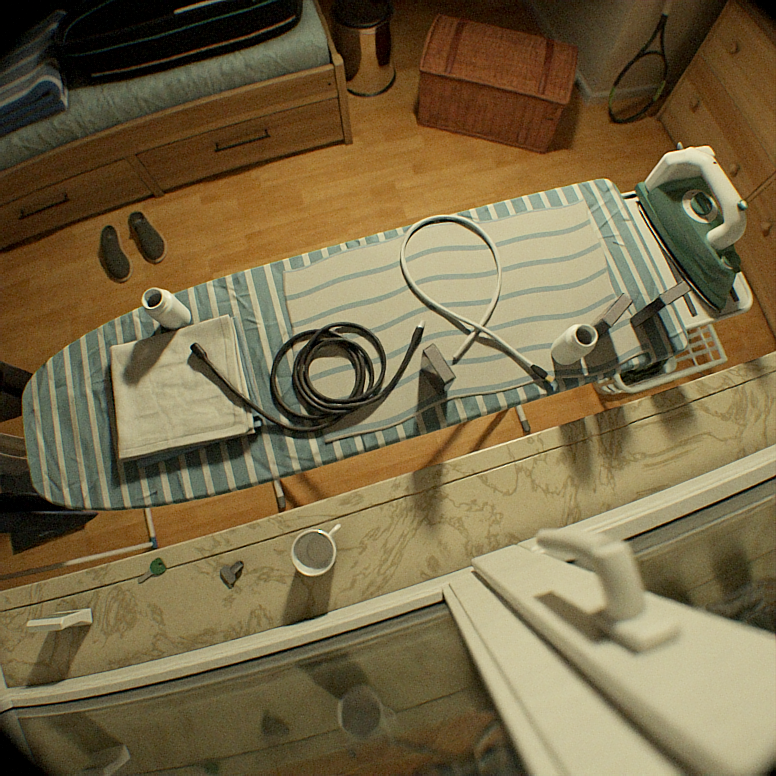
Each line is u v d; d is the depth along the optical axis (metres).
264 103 1.534
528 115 1.688
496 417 1.612
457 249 0.782
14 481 1.507
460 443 1.589
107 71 1.285
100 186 1.620
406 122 1.888
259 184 1.810
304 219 1.775
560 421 1.612
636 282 0.775
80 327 1.665
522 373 0.734
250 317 0.750
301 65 1.457
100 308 1.683
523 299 0.763
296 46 1.391
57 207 1.630
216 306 0.753
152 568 0.684
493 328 0.750
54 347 1.646
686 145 1.811
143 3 1.335
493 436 1.597
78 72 1.282
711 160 0.685
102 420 0.708
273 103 1.546
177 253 1.737
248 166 1.829
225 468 0.695
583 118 1.914
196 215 1.775
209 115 1.504
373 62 1.752
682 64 1.806
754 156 1.499
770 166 1.448
